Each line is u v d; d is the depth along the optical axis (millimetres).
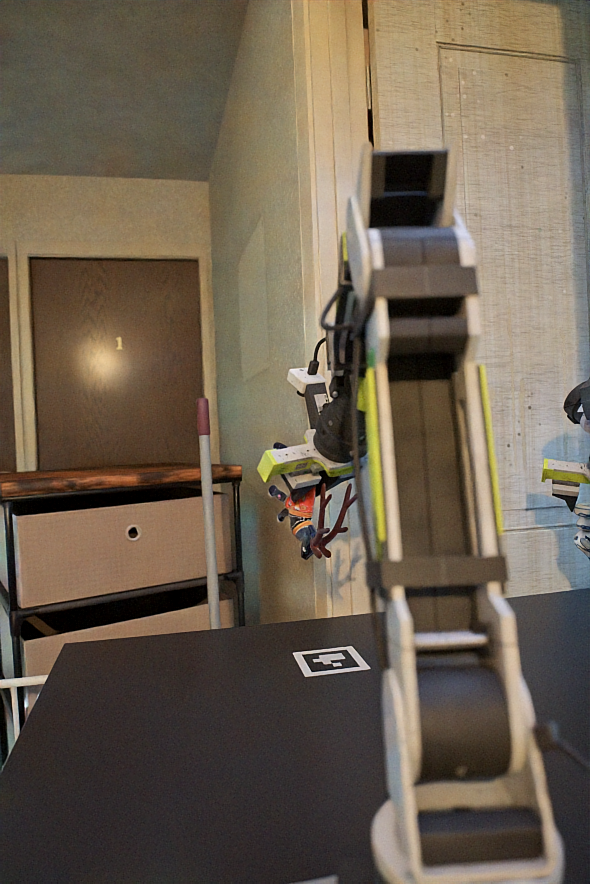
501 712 298
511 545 1105
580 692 665
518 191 1101
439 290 346
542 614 944
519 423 1106
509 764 296
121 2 1614
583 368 1135
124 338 2823
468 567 328
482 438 345
